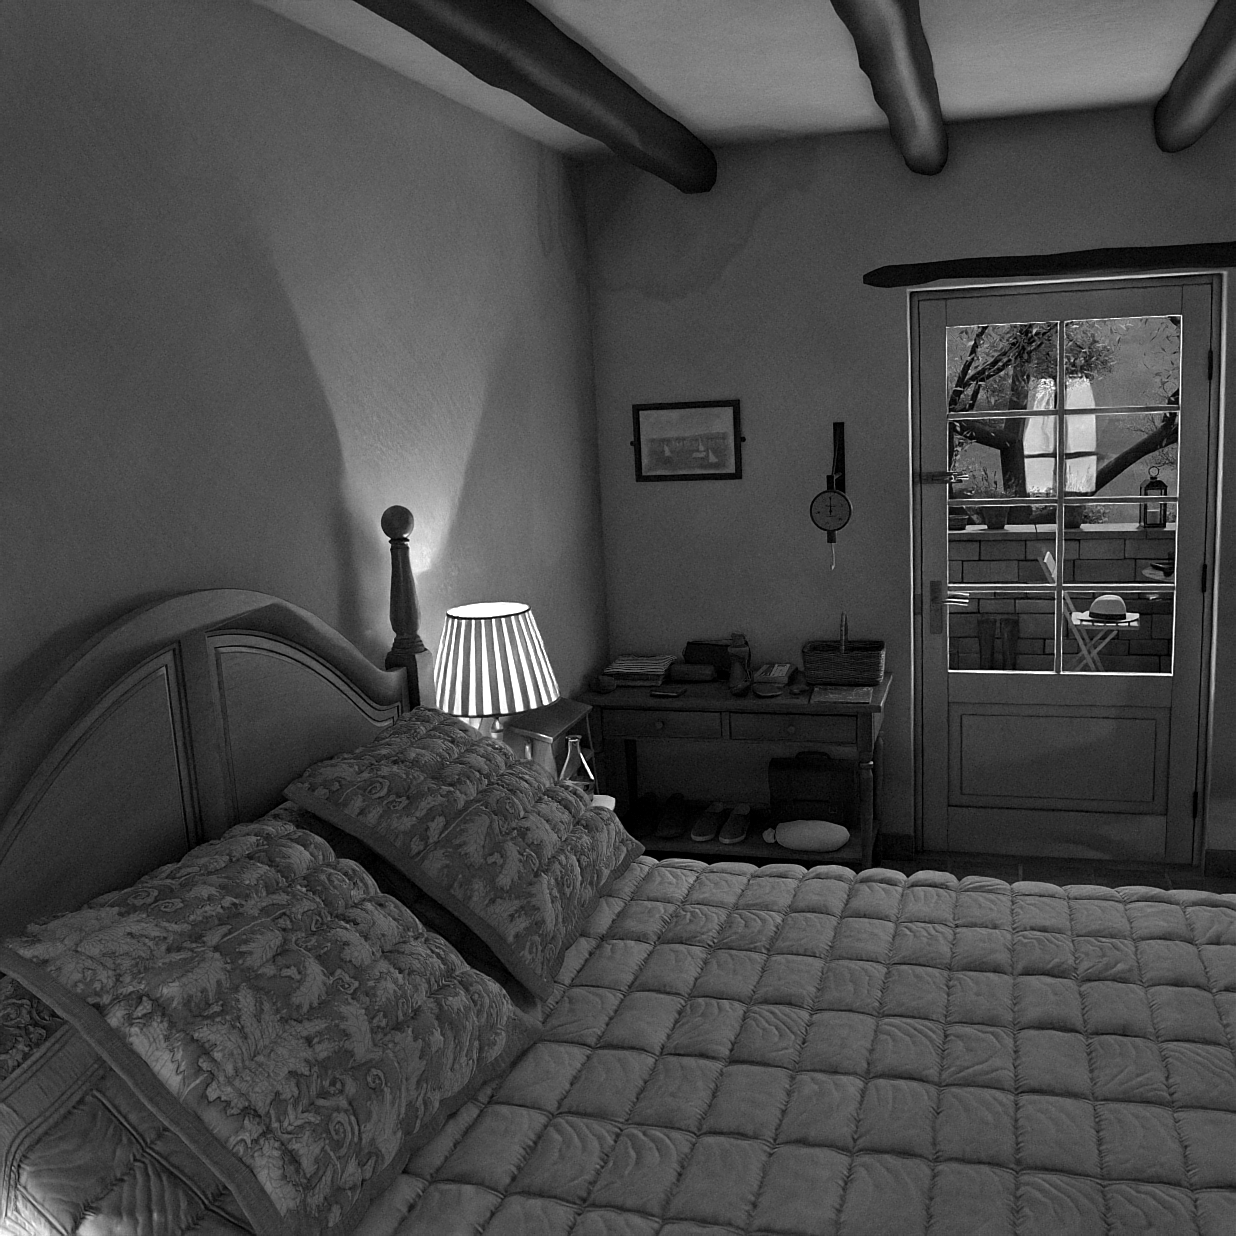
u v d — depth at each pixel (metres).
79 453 2.065
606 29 2.905
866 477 4.496
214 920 1.741
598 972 2.318
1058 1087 1.859
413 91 3.241
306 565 2.763
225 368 2.462
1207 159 3.965
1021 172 4.142
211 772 2.256
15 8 1.899
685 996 2.234
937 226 4.257
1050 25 3.014
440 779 2.385
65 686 1.894
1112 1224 1.551
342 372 2.907
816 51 3.185
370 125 3.020
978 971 2.260
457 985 1.890
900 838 4.706
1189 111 3.379
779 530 4.629
